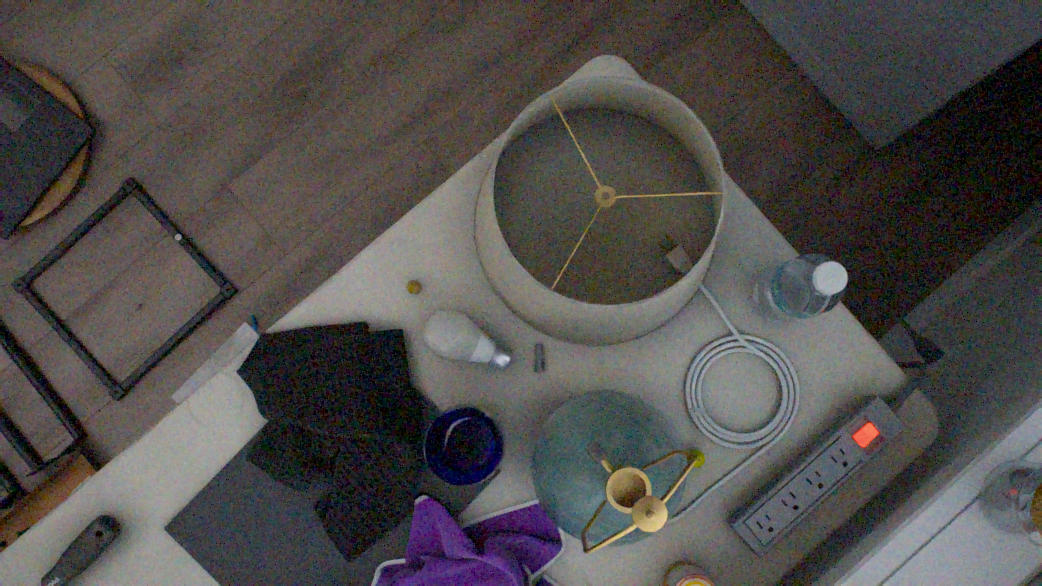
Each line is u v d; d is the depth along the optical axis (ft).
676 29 6.226
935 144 6.160
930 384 4.612
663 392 3.607
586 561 3.553
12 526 5.947
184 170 6.146
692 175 3.678
